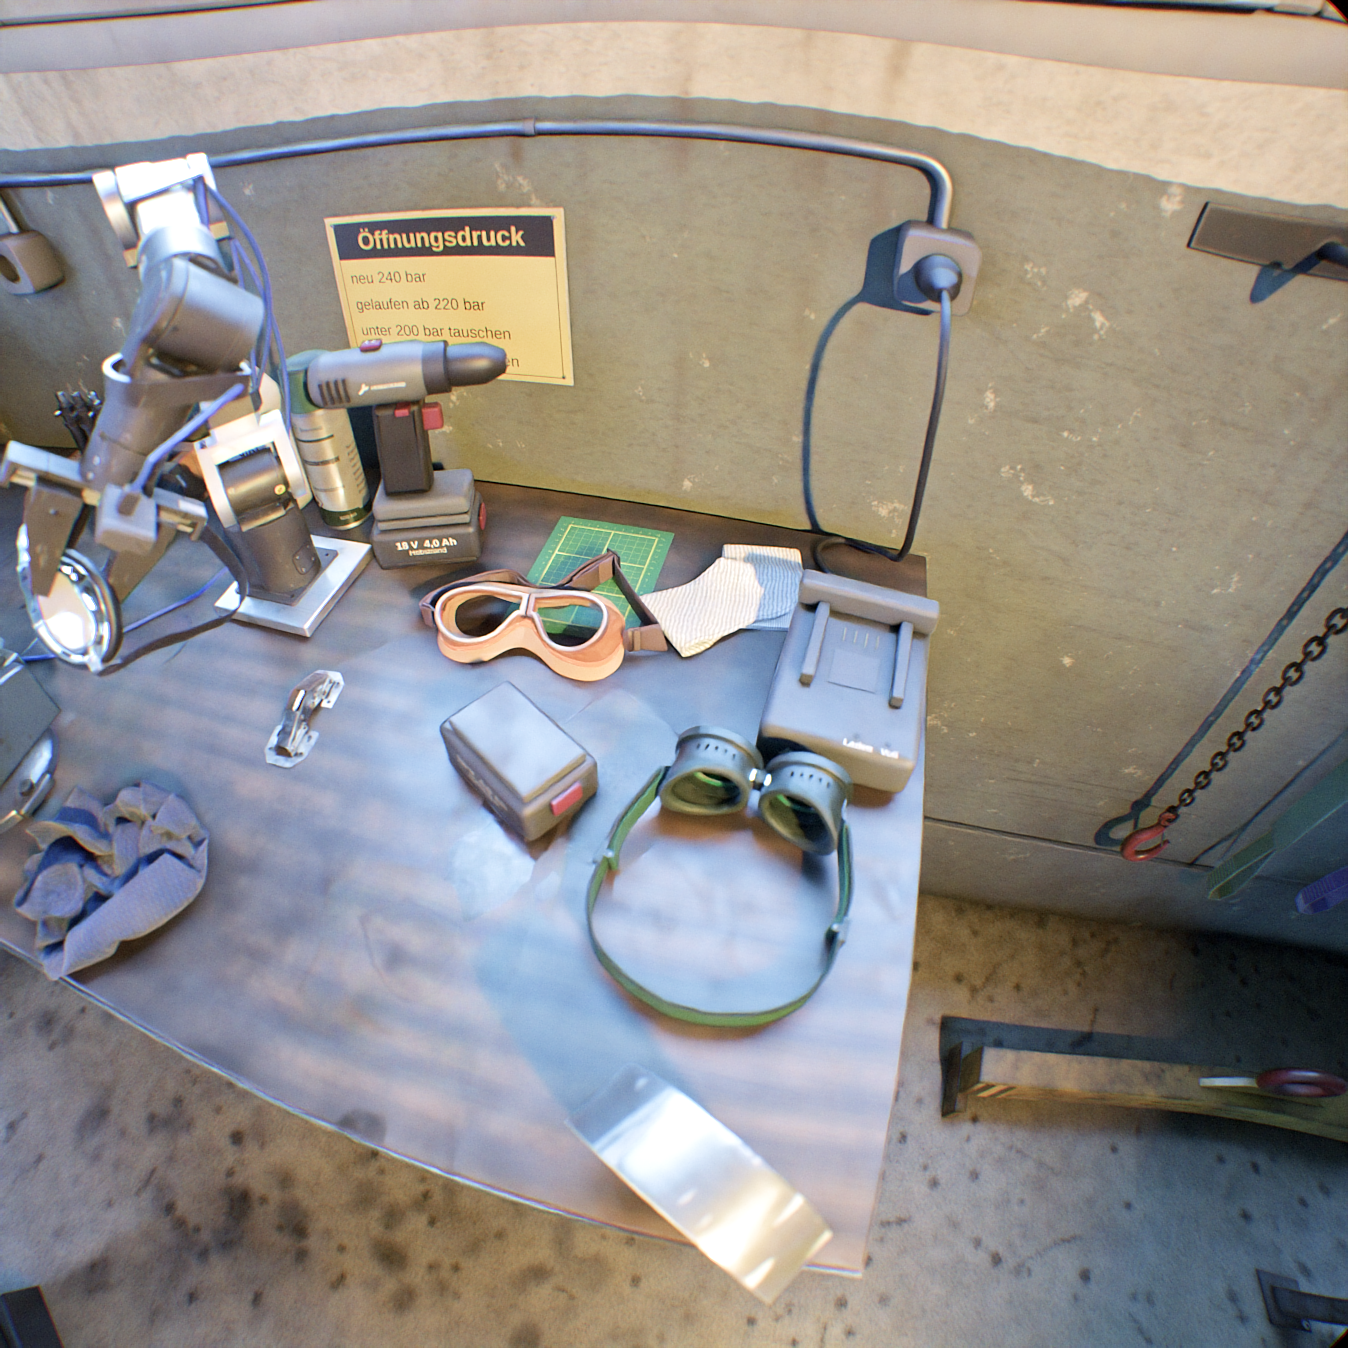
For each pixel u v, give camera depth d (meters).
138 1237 0.934
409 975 0.478
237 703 0.639
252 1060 0.425
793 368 0.719
